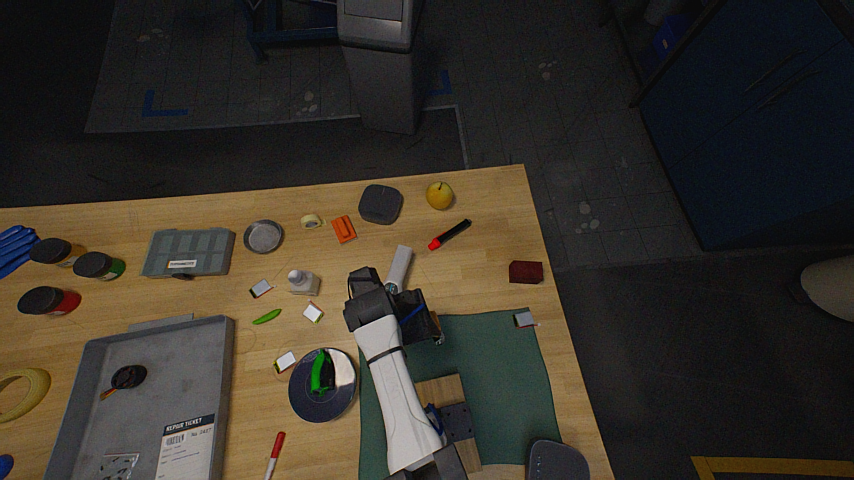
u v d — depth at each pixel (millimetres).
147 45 2514
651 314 1715
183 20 2604
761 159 1463
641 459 1500
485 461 772
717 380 1606
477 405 814
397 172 2078
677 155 1838
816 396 1586
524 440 786
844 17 1242
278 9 2532
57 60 2458
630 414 1559
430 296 917
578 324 1704
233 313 918
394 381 437
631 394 1587
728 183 1594
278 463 788
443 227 993
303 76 2394
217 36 2545
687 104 1763
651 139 2088
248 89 2359
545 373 834
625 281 1779
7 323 933
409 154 2125
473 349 860
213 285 949
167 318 867
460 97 2284
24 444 832
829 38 1272
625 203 1947
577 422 799
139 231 1018
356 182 1062
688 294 1748
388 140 2171
